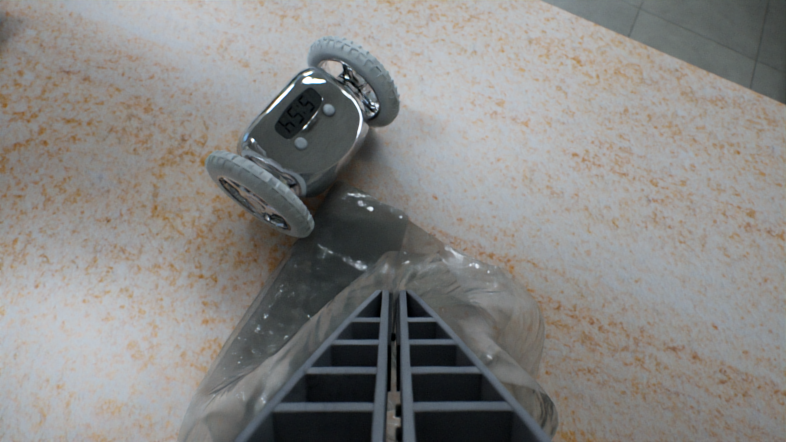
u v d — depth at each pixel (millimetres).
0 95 377
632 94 453
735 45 1514
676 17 1536
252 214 347
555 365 339
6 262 325
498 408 88
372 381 100
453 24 464
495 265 365
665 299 370
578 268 372
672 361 350
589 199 399
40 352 305
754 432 335
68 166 359
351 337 126
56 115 375
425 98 423
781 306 379
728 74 1456
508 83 441
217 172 290
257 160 303
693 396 341
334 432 88
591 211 395
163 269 335
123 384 303
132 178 361
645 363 347
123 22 420
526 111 430
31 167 355
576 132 427
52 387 297
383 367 101
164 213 352
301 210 294
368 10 459
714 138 442
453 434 89
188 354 314
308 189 316
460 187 390
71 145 366
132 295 326
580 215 392
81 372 303
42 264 327
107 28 415
